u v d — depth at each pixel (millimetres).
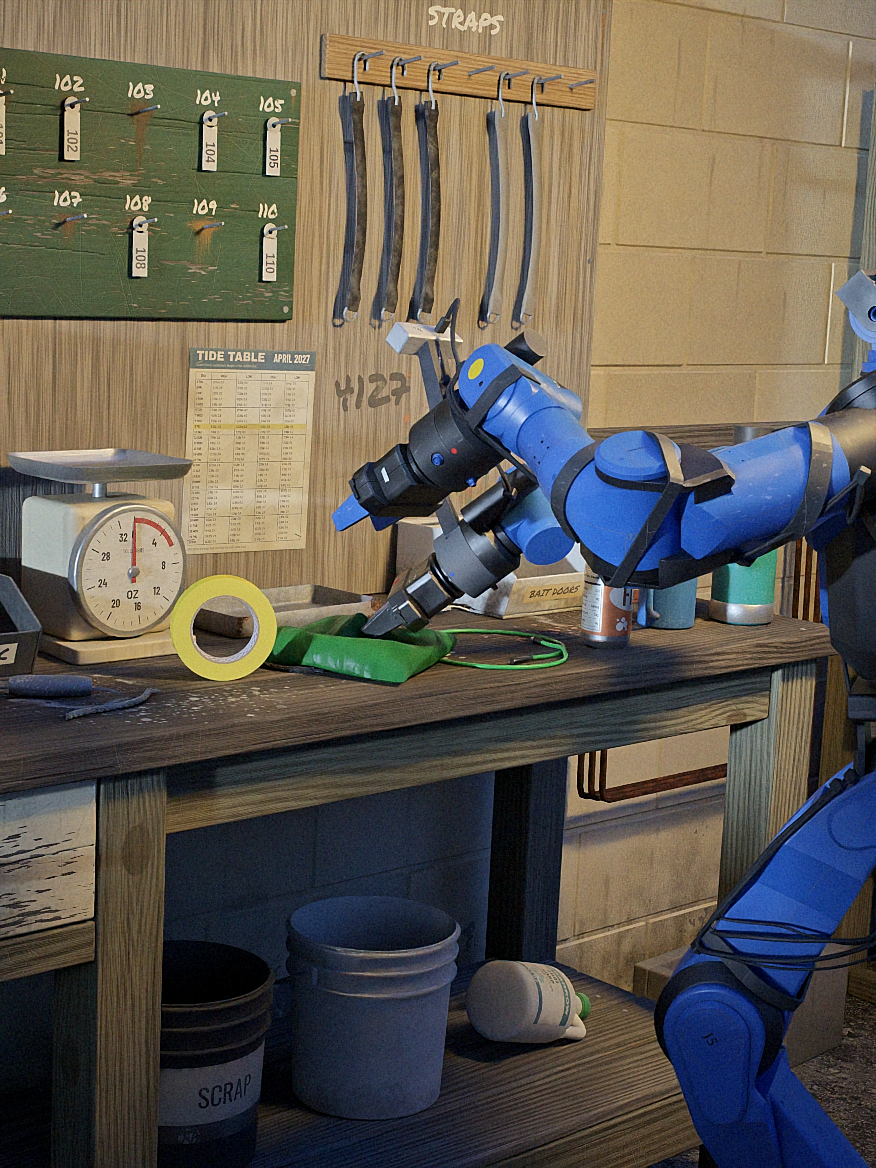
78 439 2582
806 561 3766
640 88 3376
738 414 3683
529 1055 2916
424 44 2875
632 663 2569
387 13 2820
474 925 3408
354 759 2328
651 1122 2815
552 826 3272
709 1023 2198
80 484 2594
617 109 3346
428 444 2078
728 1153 2243
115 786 2085
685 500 1815
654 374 3509
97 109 2514
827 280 3802
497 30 2965
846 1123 3363
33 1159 2514
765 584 2855
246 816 2230
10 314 2475
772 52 3593
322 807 3133
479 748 2466
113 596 2420
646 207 3429
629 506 1810
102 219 2543
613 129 3346
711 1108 2211
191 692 2272
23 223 2467
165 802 2132
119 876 2106
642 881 3699
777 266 3694
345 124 2800
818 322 3803
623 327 3434
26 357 2512
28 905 2034
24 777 1972
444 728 2420
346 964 2627
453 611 2861
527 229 3070
